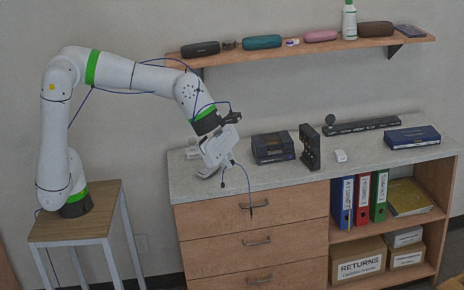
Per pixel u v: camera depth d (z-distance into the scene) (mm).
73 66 1520
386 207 2298
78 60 1553
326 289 2250
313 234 2068
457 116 2420
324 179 1953
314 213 2021
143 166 2283
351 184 2088
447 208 2159
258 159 2038
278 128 2299
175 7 1991
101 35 1993
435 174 2250
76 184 1799
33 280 2483
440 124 2424
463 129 2461
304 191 1966
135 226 2419
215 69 2133
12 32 1921
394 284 2317
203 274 2077
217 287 2120
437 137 2033
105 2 1936
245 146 2212
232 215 1965
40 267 1789
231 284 2124
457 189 2633
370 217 2238
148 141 2233
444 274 2445
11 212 2286
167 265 2551
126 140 2215
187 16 2015
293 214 2007
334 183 2187
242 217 1977
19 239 2360
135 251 2215
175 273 2577
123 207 2107
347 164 1984
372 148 2080
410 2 2116
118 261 2498
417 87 2311
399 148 2042
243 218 1979
